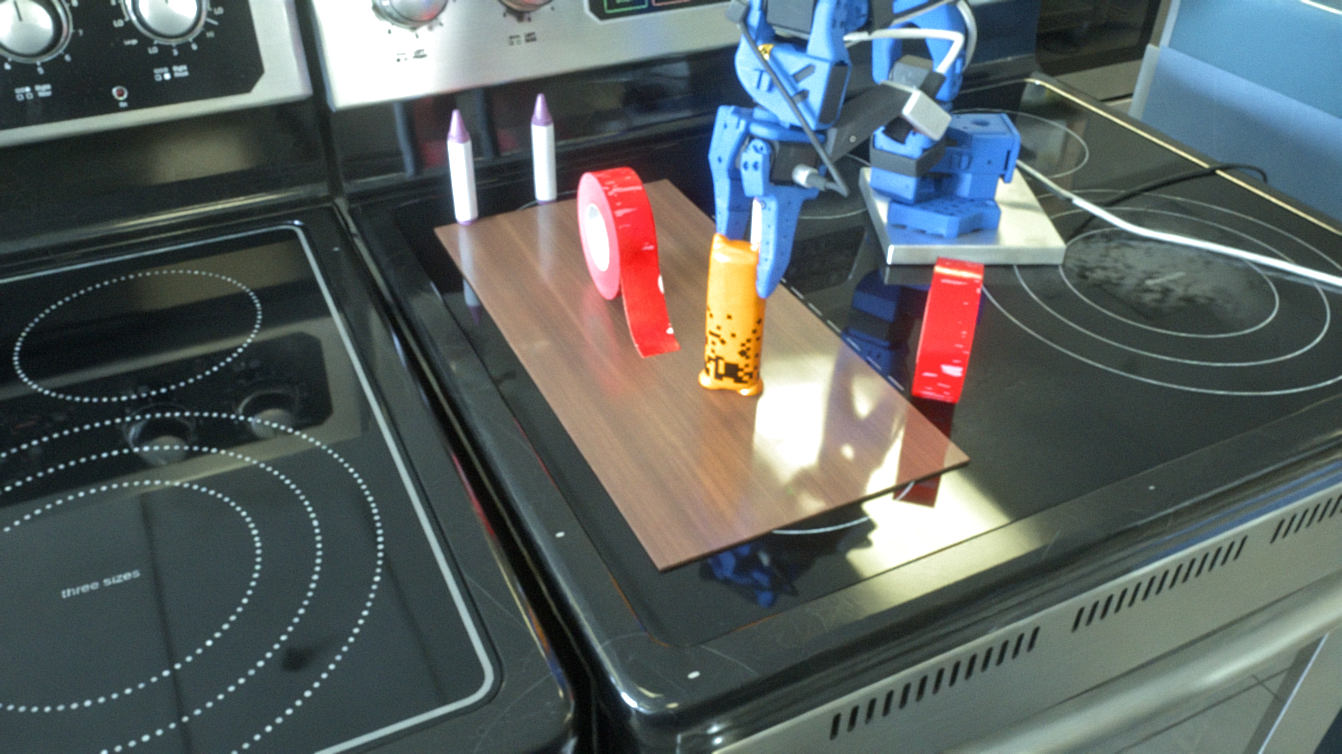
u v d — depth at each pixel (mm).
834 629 565
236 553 604
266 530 618
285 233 889
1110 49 2786
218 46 817
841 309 810
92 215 864
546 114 889
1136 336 788
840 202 946
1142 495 650
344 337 772
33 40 739
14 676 535
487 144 971
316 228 893
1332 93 1177
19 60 755
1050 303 821
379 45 852
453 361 748
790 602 581
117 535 613
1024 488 656
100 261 849
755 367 707
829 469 663
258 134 890
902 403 716
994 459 677
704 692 534
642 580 592
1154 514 642
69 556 600
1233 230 917
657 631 564
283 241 878
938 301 668
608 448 675
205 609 571
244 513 629
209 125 870
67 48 776
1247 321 806
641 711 529
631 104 1017
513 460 667
